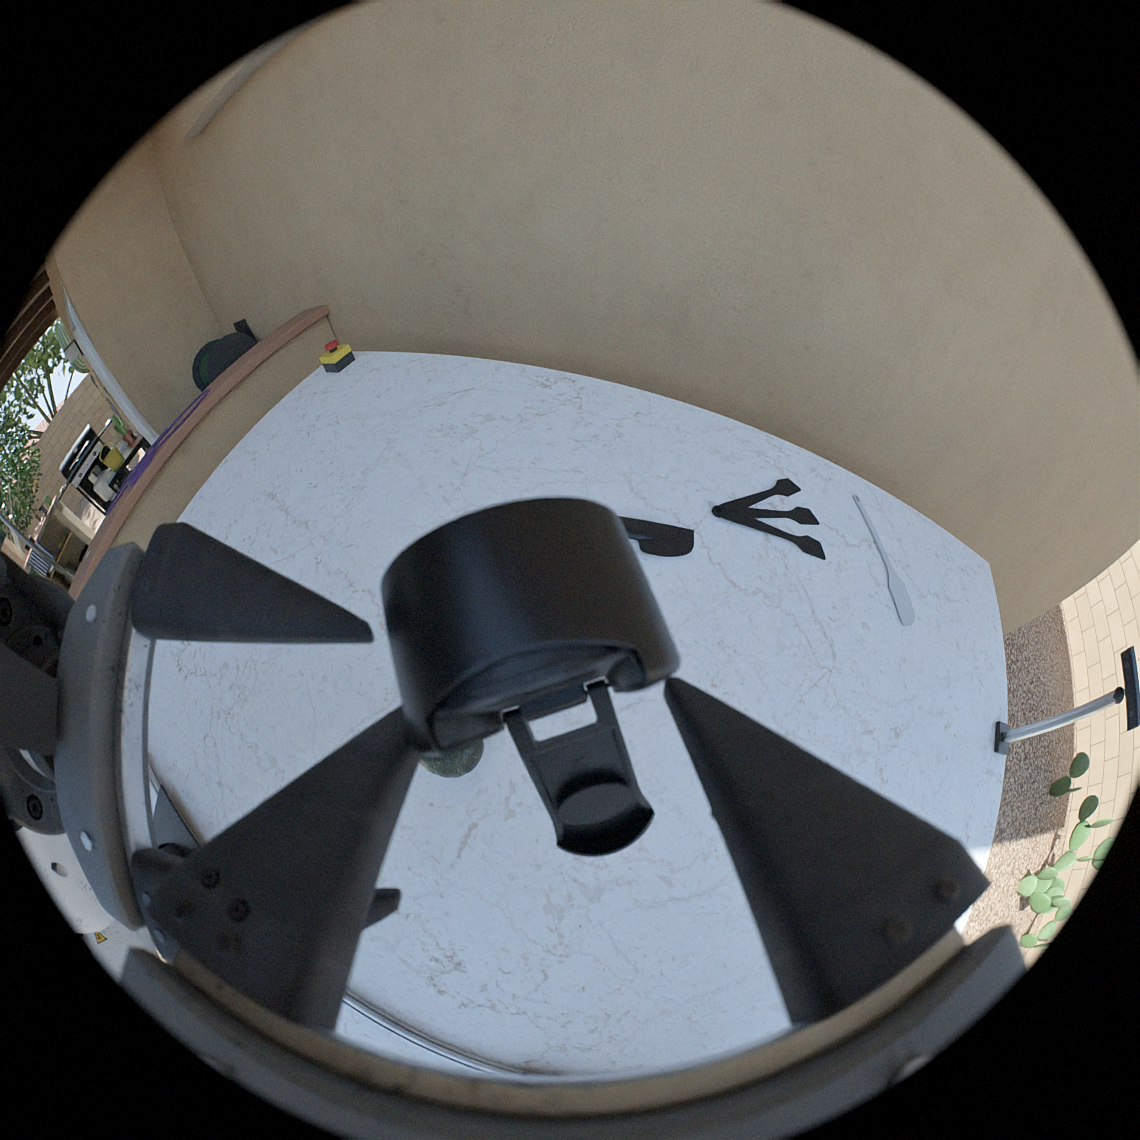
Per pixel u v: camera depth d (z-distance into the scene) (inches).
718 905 9.50
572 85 8.45
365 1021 5.22
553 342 33.24
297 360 36.17
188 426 23.73
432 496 19.43
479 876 10.50
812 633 15.20
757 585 16.55
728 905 9.44
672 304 25.01
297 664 14.56
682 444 21.39
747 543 17.75
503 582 2.21
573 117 11.43
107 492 62.25
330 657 14.83
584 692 3.71
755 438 22.02
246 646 14.85
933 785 10.26
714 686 14.25
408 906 9.50
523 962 8.46
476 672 2.17
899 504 19.64
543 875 10.61
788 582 16.60
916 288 12.01
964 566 16.95
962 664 13.37
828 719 13.09
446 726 2.29
